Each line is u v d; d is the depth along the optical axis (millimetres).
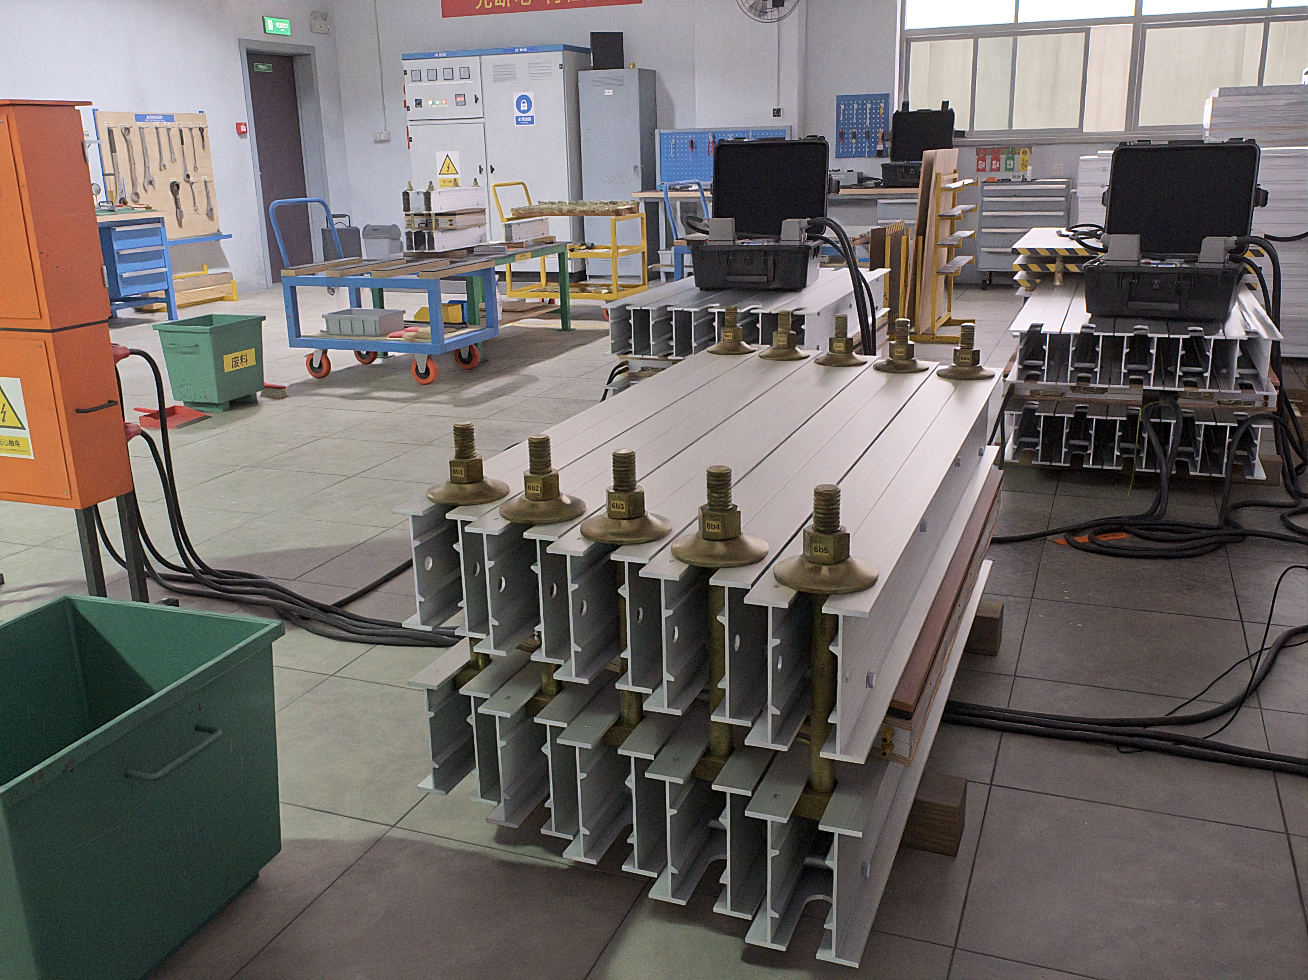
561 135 10170
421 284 5920
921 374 2899
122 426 2970
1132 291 4085
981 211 9180
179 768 1715
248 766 1871
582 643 1758
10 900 1482
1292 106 7628
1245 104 7714
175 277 9655
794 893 1748
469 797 2033
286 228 11216
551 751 1883
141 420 5366
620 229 10384
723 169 5123
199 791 1764
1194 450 3951
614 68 10227
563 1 10436
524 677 2016
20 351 2800
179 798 1723
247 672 1840
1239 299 4531
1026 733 2410
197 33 9708
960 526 2398
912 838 2029
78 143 2777
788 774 1686
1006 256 9180
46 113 2689
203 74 9807
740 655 1654
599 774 1883
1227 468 3757
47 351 2771
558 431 2417
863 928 1667
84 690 2061
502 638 1892
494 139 10411
